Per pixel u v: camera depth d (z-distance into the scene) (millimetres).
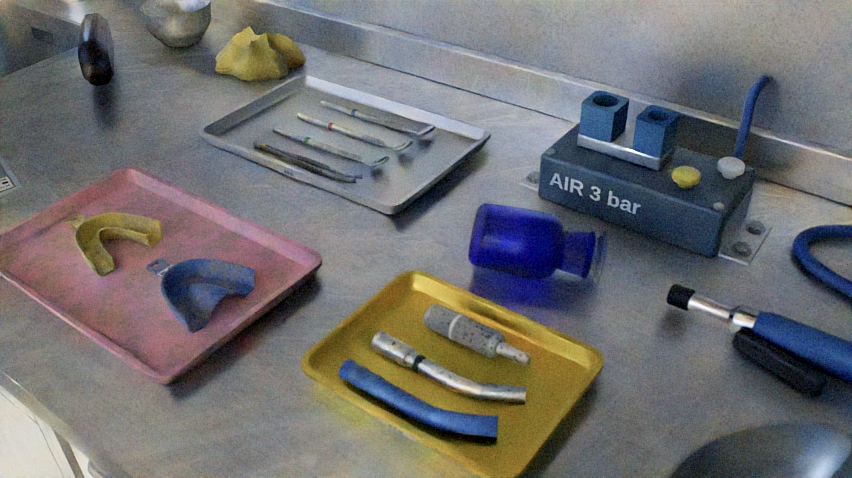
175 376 580
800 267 682
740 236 716
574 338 596
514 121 910
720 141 805
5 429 1044
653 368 591
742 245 695
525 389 557
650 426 547
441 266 698
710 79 795
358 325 627
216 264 679
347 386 582
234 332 617
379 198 783
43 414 592
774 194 775
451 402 566
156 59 1088
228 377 596
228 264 675
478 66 946
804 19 710
